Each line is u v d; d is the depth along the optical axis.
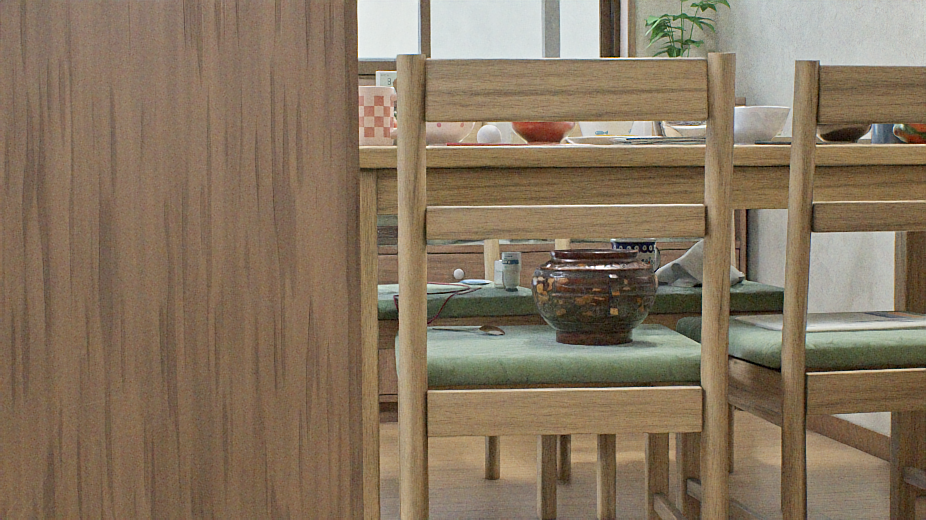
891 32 3.326
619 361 1.821
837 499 2.975
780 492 3.047
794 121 1.866
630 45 4.408
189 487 0.144
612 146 2.107
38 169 0.140
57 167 0.140
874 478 3.181
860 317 2.183
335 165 0.145
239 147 0.143
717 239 1.766
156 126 0.141
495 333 2.040
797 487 1.906
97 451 0.142
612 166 2.140
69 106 0.140
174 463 0.143
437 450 3.559
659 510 2.137
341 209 0.145
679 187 2.178
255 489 0.145
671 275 3.005
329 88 0.144
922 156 2.190
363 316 2.086
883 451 3.386
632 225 1.766
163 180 0.142
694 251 2.978
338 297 0.145
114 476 0.142
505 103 1.736
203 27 0.142
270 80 0.143
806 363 1.948
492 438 3.195
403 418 1.781
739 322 2.206
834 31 3.626
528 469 3.315
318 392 0.145
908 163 2.188
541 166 2.093
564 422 1.791
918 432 2.982
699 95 1.748
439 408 1.782
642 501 2.974
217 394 0.144
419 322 1.766
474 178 2.123
